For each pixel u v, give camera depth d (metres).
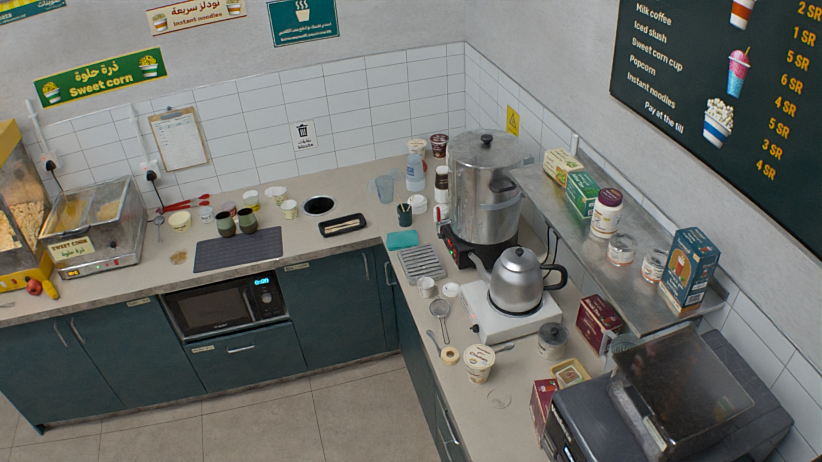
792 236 0.888
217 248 2.203
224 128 2.372
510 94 2.107
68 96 2.045
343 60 2.355
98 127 2.170
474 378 1.573
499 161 1.722
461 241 1.952
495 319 1.714
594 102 1.538
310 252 2.157
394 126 2.630
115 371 2.269
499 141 1.809
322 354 2.586
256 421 2.510
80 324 2.058
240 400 2.615
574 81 1.620
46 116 2.059
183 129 2.299
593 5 1.409
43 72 1.948
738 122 0.971
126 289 2.020
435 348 1.723
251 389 2.671
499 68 2.151
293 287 2.281
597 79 1.492
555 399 1.017
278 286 2.380
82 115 2.116
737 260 1.084
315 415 2.533
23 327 1.972
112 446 2.366
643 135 1.342
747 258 1.051
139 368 2.300
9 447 2.308
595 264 1.274
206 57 2.163
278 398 2.623
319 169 2.648
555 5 1.609
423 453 2.340
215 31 2.111
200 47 2.129
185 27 2.056
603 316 1.600
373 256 2.309
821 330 0.861
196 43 2.114
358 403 2.583
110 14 1.920
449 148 1.814
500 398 1.550
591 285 1.793
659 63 1.172
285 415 2.537
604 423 0.954
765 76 0.869
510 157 1.738
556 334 1.629
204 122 2.325
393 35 2.358
